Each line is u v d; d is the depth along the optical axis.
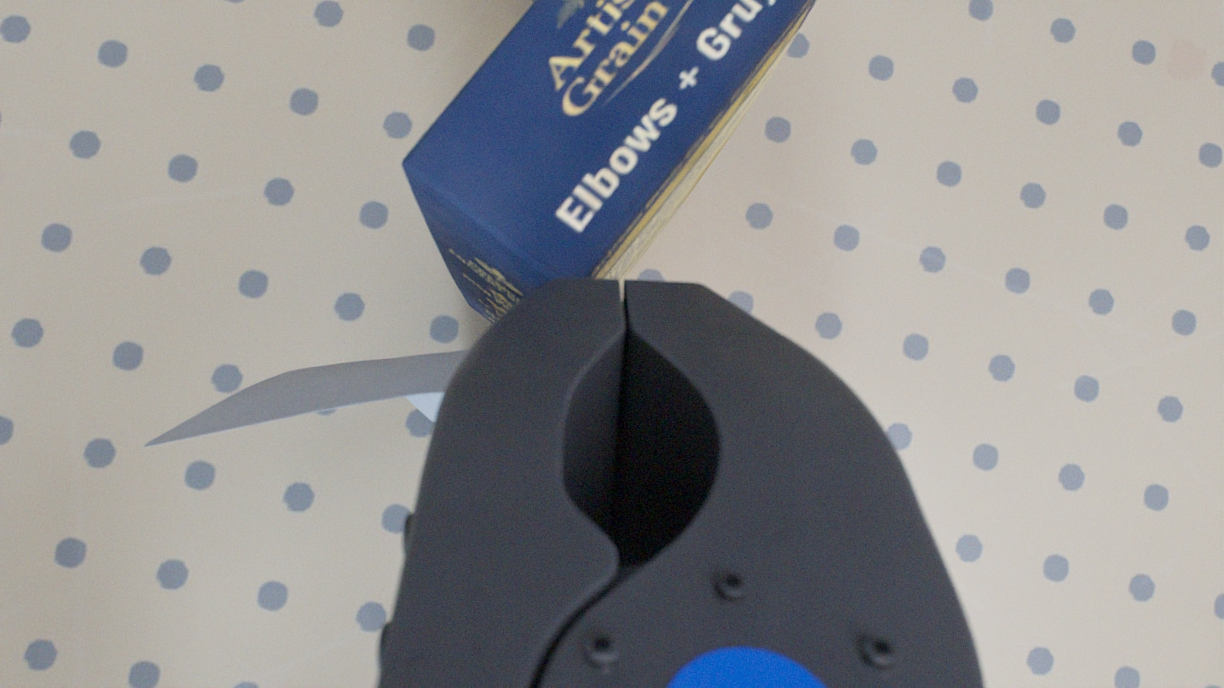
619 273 0.275
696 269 0.406
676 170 0.206
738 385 0.136
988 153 0.424
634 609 0.100
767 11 0.198
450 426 0.123
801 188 0.414
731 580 0.102
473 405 0.127
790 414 0.130
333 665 0.376
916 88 0.424
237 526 0.378
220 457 0.380
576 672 0.094
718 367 0.140
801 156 0.416
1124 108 0.433
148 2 0.395
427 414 0.355
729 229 0.409
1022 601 0.406
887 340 0.411
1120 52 0.435
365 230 0.394
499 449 0.119
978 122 0.425
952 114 0.424
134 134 0.389
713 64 0.196
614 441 0.165
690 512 0.144
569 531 0.109
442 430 0.122
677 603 0.101
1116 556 0.412
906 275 0.415
